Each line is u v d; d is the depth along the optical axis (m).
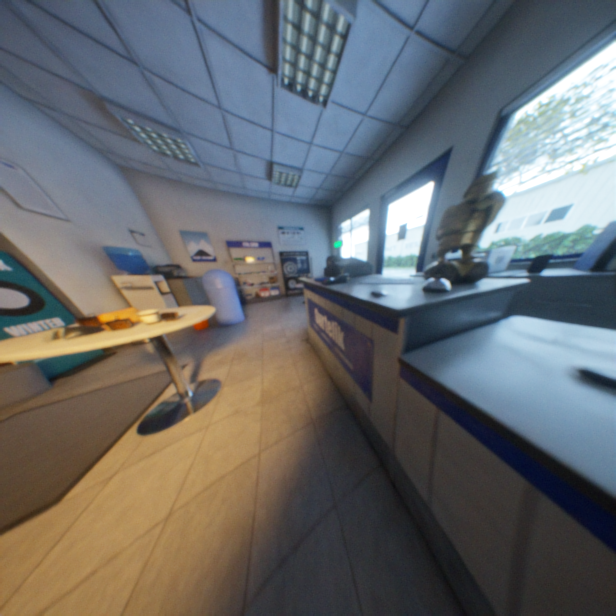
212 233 3.919
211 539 0.689
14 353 0.743
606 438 0.295
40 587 0.725
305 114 2.114
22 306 1.744
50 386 1.664
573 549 0.310
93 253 2.329
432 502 0.530
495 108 1.776
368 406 0.767
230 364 1.650
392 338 0.520
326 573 0.606
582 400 0.350
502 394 0.348
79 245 2.233
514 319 0.690
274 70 1.753
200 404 1.202
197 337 2.381
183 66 1.808
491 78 1.810
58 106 2.436
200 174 3.250
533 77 1.629
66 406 1.422
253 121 2.189
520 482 0.329
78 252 2.198
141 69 1.879
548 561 0.340
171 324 0.927
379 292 0.577
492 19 1.776
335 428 0.956
